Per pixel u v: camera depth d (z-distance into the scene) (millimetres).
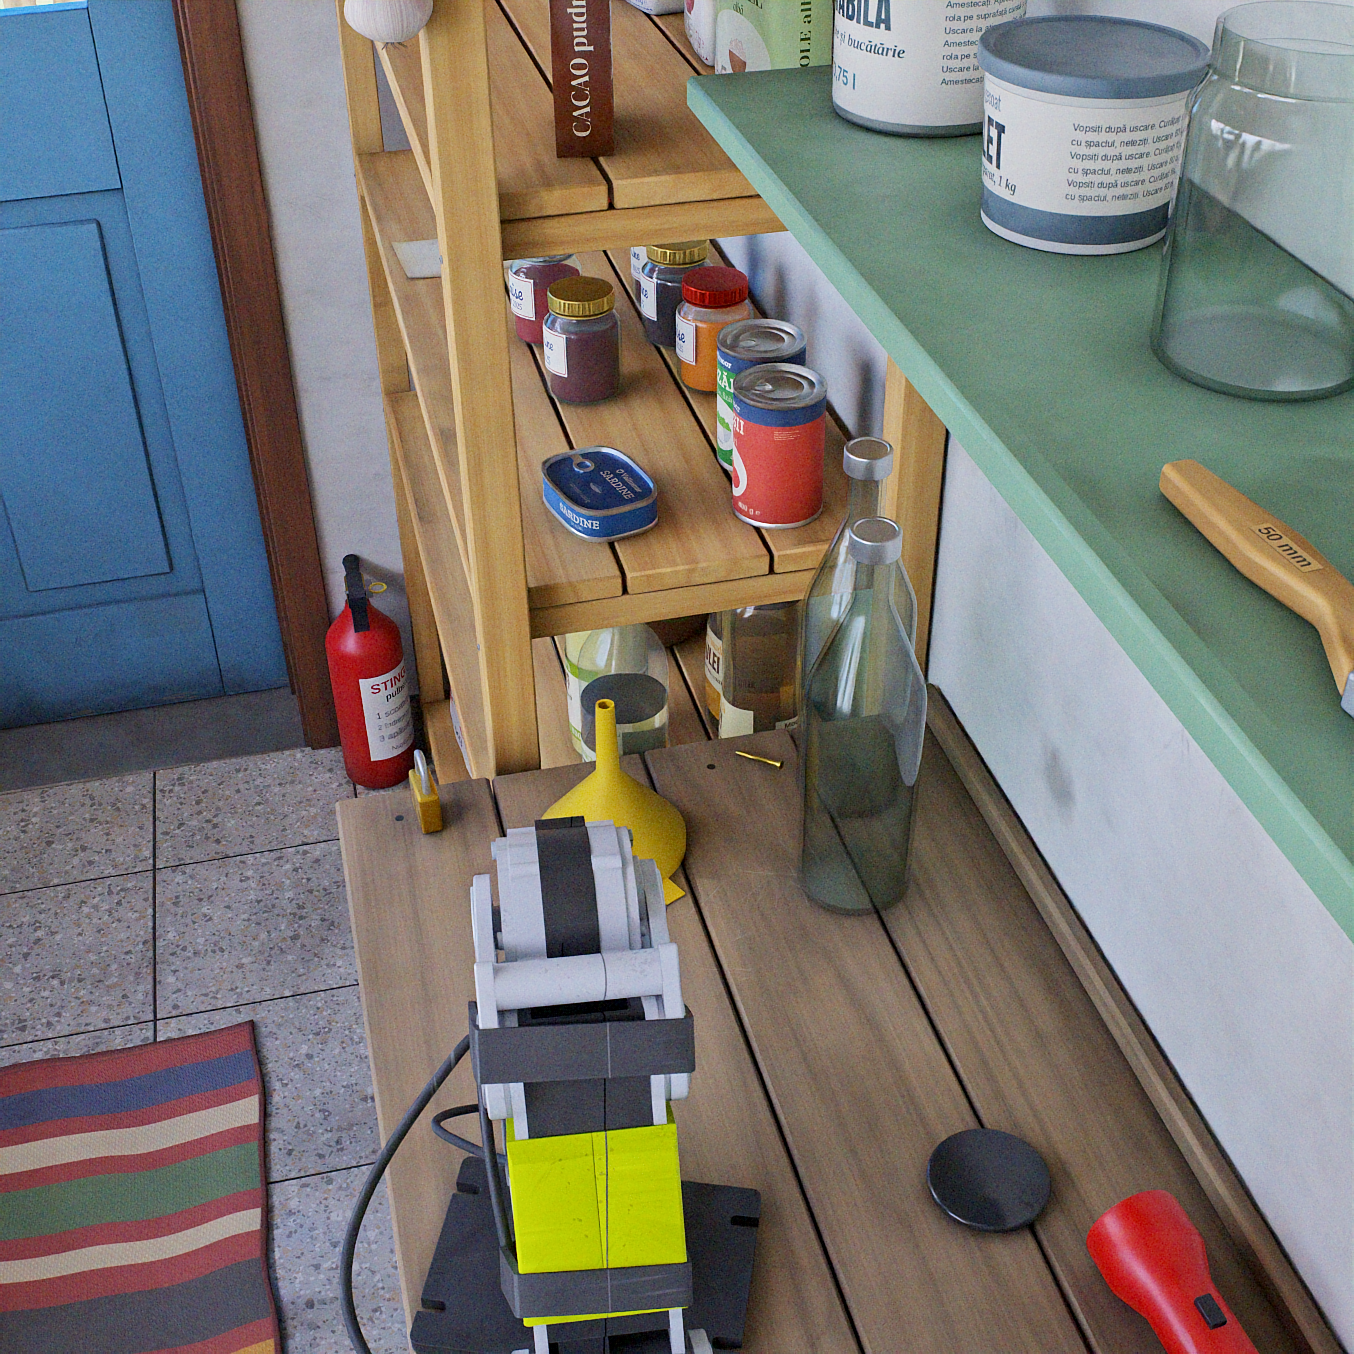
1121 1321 934
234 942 2328
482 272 1106
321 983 2265
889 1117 1052
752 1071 1084
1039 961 1159
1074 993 1135
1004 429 654
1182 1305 890
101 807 2560
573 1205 660
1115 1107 1056
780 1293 953
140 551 2588
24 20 2115
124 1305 1862
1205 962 996
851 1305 947
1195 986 1013
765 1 1158
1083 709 1113
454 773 2461
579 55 1127
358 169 2078
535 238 1139
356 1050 2170
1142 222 786
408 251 1836
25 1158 2025
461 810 1292
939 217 831
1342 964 849
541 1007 685
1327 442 644
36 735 2696
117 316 2373
